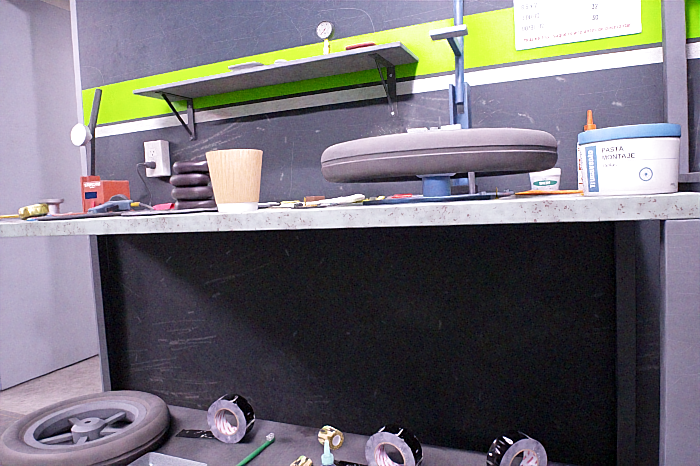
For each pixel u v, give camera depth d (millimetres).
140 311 1819
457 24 1174
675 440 597
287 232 1547
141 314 1819
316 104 1473
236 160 889
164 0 1664
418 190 1374
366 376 1482
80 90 1850
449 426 1393
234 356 1667
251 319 1627
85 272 2931
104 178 1837
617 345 1164
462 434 1381
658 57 1125
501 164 733
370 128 1414
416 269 1394
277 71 1366
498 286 1310
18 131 2560
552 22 1204
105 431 1443
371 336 1465
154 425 1410
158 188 1737
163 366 1797
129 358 1862
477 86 1289
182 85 1461
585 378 1243
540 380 1287
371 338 1465
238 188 899
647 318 1178
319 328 1531
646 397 1191
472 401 1362
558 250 1245
